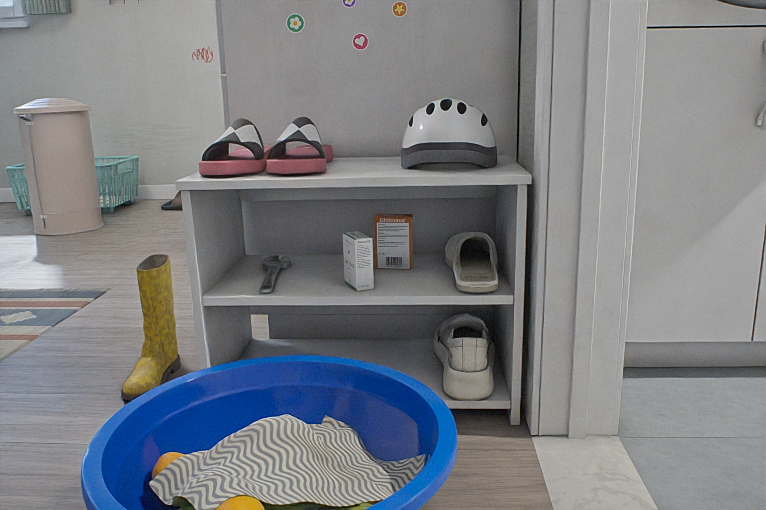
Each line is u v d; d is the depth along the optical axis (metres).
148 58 3.570
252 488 0.767
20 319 1.777
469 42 1.306
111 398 1.313
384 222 1.263
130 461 0.915
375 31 1.312
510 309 1.157
